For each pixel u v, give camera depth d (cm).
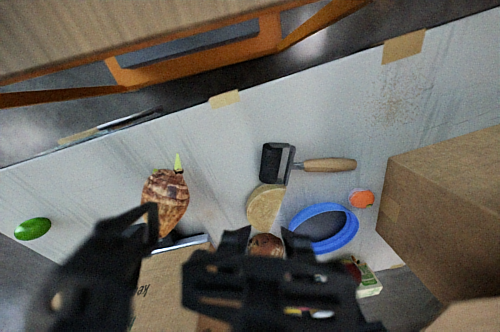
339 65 22.9
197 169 29.9
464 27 21.8
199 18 17.2
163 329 23.9
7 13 15.8
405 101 26.5
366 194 33.0
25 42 17.0
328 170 28.6
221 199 34.3
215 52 77.4
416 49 22.6
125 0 16.0
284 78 23.3
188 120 25.1
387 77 24.3
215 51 77.2
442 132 30.2
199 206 34.8
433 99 26.7
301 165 28.0
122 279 9.6
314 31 43.6
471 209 21.0
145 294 28.9
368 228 44.5
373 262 55.4
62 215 32.9
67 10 16.0
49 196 30.3
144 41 18.7
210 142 27.4
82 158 26.9
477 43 22.9
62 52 17.7
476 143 28.1
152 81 82.6
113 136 25.4
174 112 24.5
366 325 150.6
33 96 45.0
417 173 27.0
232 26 65.3
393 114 27.5
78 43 17.4
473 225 21.4
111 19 16.6
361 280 46.1
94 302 10.3
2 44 16.9
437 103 27.2
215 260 13.3
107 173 28.8
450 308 14.9
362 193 33.3
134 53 67.2
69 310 10.5
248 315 9.6
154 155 27.7
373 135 29.3
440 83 25.5
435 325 17.9
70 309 10.5
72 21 16.5
